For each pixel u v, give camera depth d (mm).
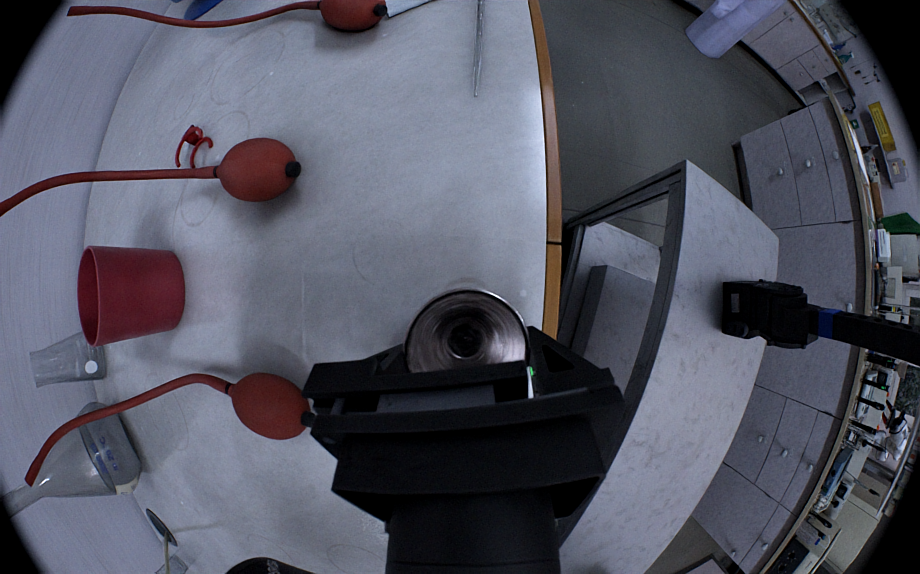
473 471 68
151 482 212
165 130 171
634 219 960
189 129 159
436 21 164
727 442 384
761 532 444
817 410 395
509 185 176
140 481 215
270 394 153
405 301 183
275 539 207
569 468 63
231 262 183
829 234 374
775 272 351
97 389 203
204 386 192
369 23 149
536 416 74
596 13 858
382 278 182
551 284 181
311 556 208
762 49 609
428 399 90
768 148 632
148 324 145
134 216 179
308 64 168
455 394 90
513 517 60
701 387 373
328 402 105
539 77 169
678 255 357
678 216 368
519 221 178
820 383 410
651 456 384
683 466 387
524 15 162
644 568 418
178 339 189
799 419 488
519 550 53
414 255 181
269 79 169
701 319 363
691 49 846
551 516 68
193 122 171
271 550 210
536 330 140
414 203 178
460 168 176
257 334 187
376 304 184
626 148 934
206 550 221
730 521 681
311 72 169
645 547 408
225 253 182
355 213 179
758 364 369
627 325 742
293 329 186
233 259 182
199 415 195
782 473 486
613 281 732
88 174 73
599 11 855
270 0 156
